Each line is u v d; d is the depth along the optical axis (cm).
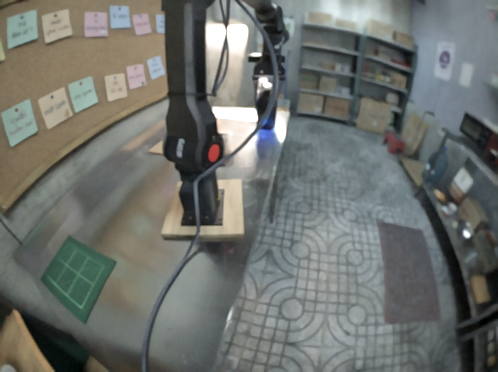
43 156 23.8
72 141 31.0
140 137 55.6
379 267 97.6
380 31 177.1
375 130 274.8
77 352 23.9
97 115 37.0
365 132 275.6
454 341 36.5
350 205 144.4
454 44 83.1
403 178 174.0
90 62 29.0
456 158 122.2
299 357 63.0
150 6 37.9
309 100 292.3
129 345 15.4
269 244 118.9
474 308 36.0
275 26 36.3
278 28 36.7
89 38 25.2
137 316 19.1
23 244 18.4
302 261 107.9
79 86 28.7
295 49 273.9
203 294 23.0
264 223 133.0
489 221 65.1
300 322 78.2
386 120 259.0
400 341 55.9
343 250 111.6
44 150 23.8
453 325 45.9
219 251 28.8
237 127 67.2
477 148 70.1
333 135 255.9
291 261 108.4
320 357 61.4
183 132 24.3
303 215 138.0
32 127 19.4
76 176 35.0
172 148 26.0
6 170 14.5
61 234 28.0
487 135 56.6
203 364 15.2
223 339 18.3
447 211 99.6
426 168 154.3
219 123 71.0
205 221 30.7
